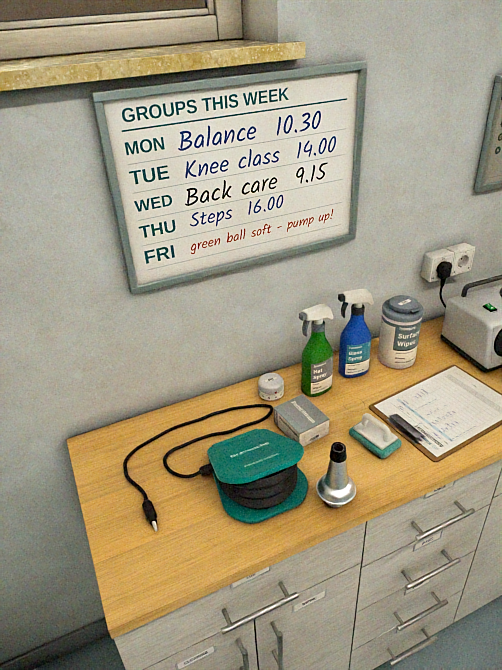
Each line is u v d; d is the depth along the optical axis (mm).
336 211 1305
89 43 1061
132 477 1175
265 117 1107
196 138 1067
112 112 976
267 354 1456
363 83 1153
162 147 1047
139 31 1088
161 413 1350
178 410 1356
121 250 1126
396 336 1398
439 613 1566
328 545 1093
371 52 1146
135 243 1122
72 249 1080
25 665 1655
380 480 1133
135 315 1219
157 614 929
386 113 1238
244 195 1176
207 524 1061
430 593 1459
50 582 1536
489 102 1352
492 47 1273
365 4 1088
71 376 1226
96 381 1262
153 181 1073
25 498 1345
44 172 986
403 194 1381
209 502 1107
